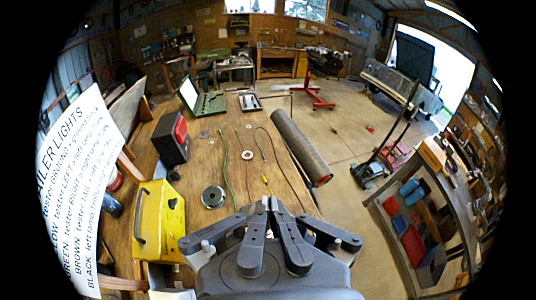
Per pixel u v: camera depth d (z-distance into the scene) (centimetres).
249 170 48.0
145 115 62.2
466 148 84.5
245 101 77.1
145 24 148.7
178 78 161.3
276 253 6.9
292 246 6.6
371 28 317.7
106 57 108.6
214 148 53.8
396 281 66.2
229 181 44.5
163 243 19.6
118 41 127.1
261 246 6.8
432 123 378.3
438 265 44.6
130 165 29.0
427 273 42.0
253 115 71.1
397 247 81.5
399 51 249.2
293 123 133.6
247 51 281.6
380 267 81.6
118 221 26.6
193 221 34.1
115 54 137.2
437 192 134.8
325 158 171.6
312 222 10.0
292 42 335.4
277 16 263.5
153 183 26.9
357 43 365.6
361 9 261.7
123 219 27.9
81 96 7.7
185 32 216.1
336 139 199.4
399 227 91.1
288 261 6.0
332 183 147.0
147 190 24.2
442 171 54.0
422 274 47.0
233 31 269.6
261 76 347.5
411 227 87.2
